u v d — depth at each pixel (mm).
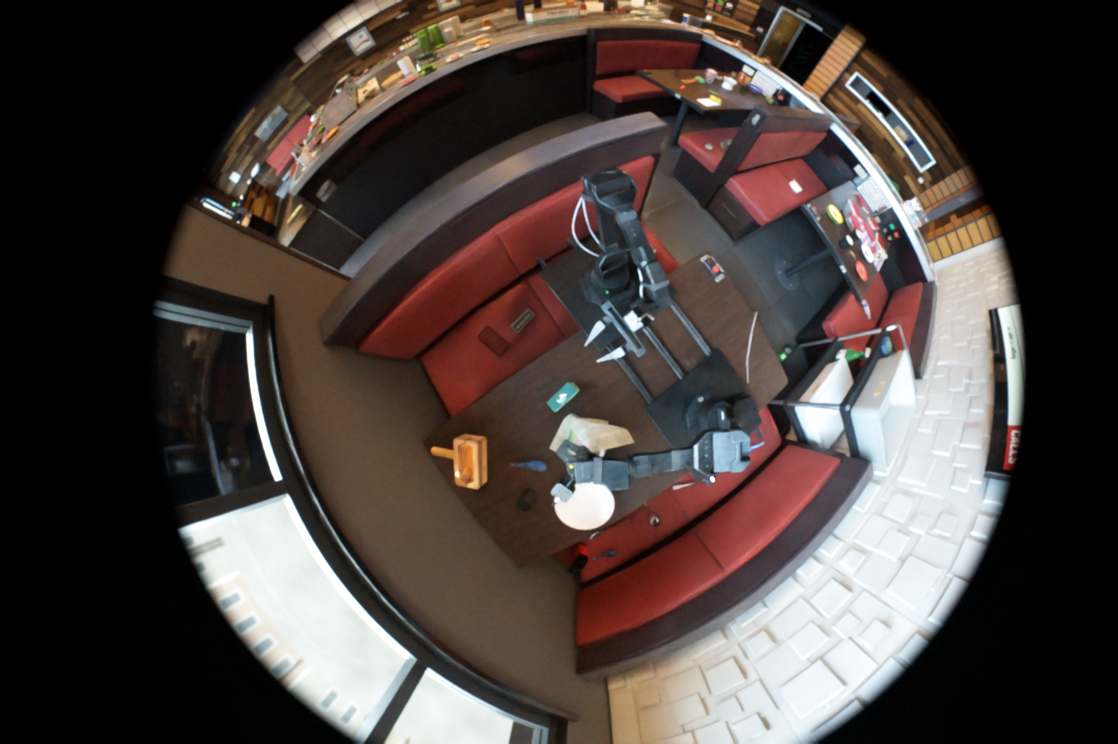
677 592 703
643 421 867
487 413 865
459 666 273
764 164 1258
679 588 717
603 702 394
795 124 721
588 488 840
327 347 567
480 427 863
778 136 811
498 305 1171
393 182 1390
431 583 451
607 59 1054
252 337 271
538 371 874
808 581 500
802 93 710
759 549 668
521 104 1388
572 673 486
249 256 233
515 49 780
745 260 1669
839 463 685
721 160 1169
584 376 874
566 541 840
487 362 1157
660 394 872
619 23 734
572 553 1074
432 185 1706
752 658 353
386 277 584
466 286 880
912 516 279
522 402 868
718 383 848
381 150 1028
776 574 514
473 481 767
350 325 605
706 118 1784
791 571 510
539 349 1161
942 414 351
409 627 280
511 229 754
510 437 861
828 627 258
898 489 424
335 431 474
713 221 1686
